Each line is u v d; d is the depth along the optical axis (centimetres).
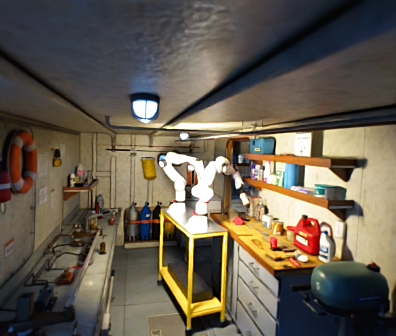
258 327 217.0
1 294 192.9
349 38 37.2
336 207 193.7
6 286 200.0
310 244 214.9
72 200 423.3
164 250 457.3
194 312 254.6
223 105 101.2
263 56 60.5
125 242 457.2
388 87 84.6
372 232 180.4
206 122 217.4
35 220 260.8
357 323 155.9
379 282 147.1
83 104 143.4
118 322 269.4
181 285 287.1
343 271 152.2
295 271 186.5
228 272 282.0
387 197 170.1
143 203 502.8
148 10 41.6
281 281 185.4
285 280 185.9
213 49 57.1
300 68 49.9
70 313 160.9
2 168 191.7
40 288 214.5
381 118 85.8
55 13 43.3
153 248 464.9
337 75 73.6
